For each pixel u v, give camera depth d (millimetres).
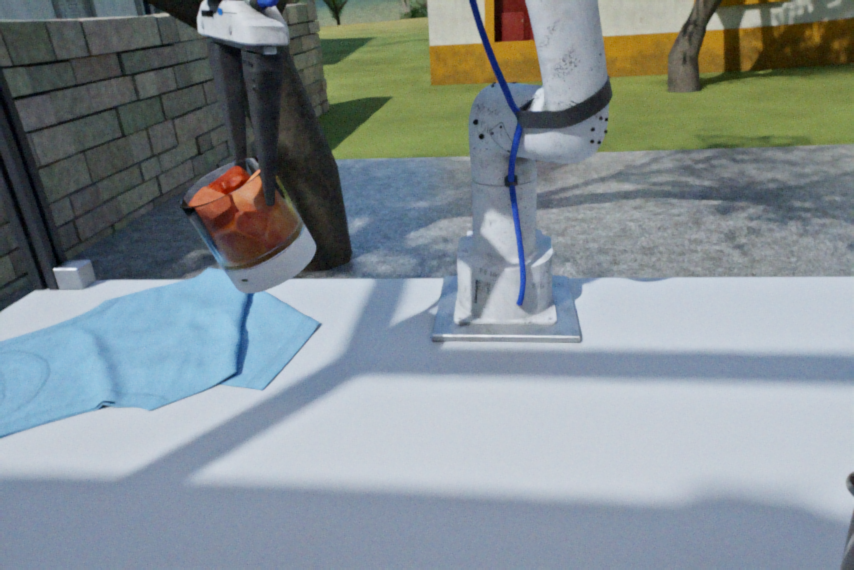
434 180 4711
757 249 3185
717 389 661
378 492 551
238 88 571
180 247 3685
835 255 3067
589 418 628
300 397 689
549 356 736
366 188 4615
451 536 503
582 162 4926
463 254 814
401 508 533
